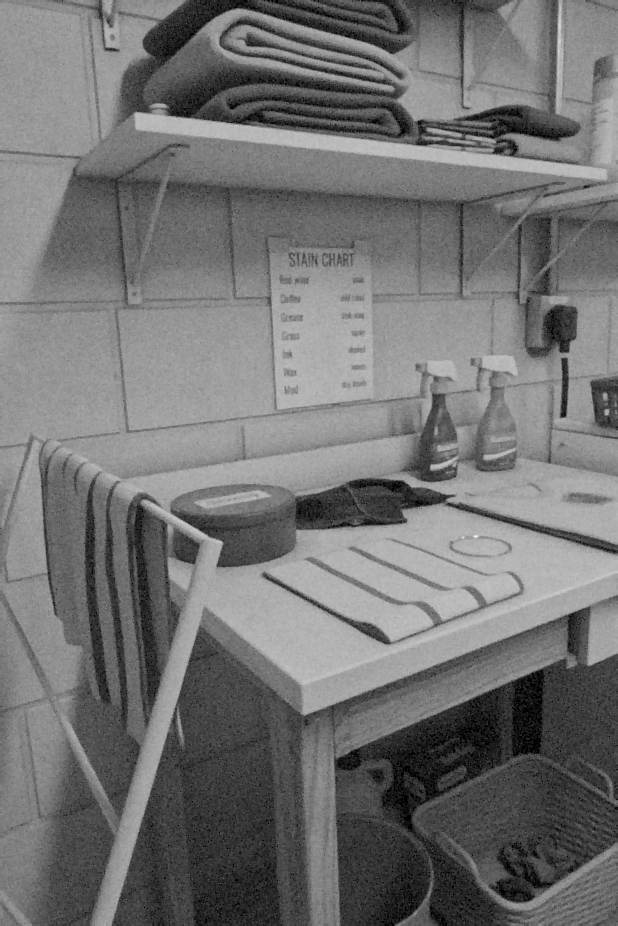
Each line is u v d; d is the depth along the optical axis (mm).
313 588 783
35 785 1102
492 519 1036
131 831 440
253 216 1148
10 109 938
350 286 1267
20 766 1083
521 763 1369
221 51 810
